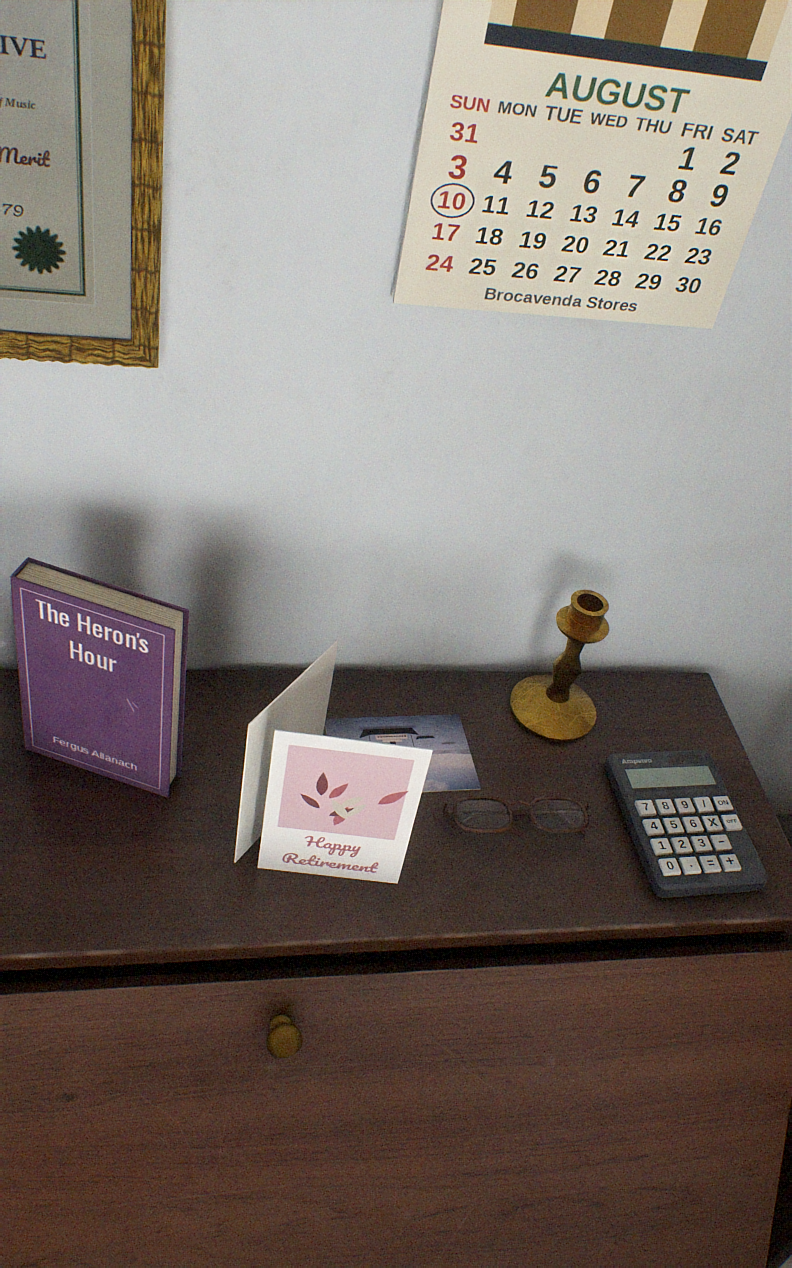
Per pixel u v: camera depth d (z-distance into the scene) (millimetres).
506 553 1076
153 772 967
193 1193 927
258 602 1069
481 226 842
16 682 1048
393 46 759
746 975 999
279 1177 942
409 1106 954
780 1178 1246
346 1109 941
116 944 876
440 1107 961
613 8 754
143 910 901
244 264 844
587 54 771
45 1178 896
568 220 850
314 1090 931
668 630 1184
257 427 940
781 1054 1027
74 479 946
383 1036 934
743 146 833
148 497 970
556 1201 1009
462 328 909
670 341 947
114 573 1019
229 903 919
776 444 1039
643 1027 988
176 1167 919
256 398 922
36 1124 884
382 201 828
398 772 867
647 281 895
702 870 1001
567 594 1125
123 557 1008
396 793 883
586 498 1047
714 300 916
